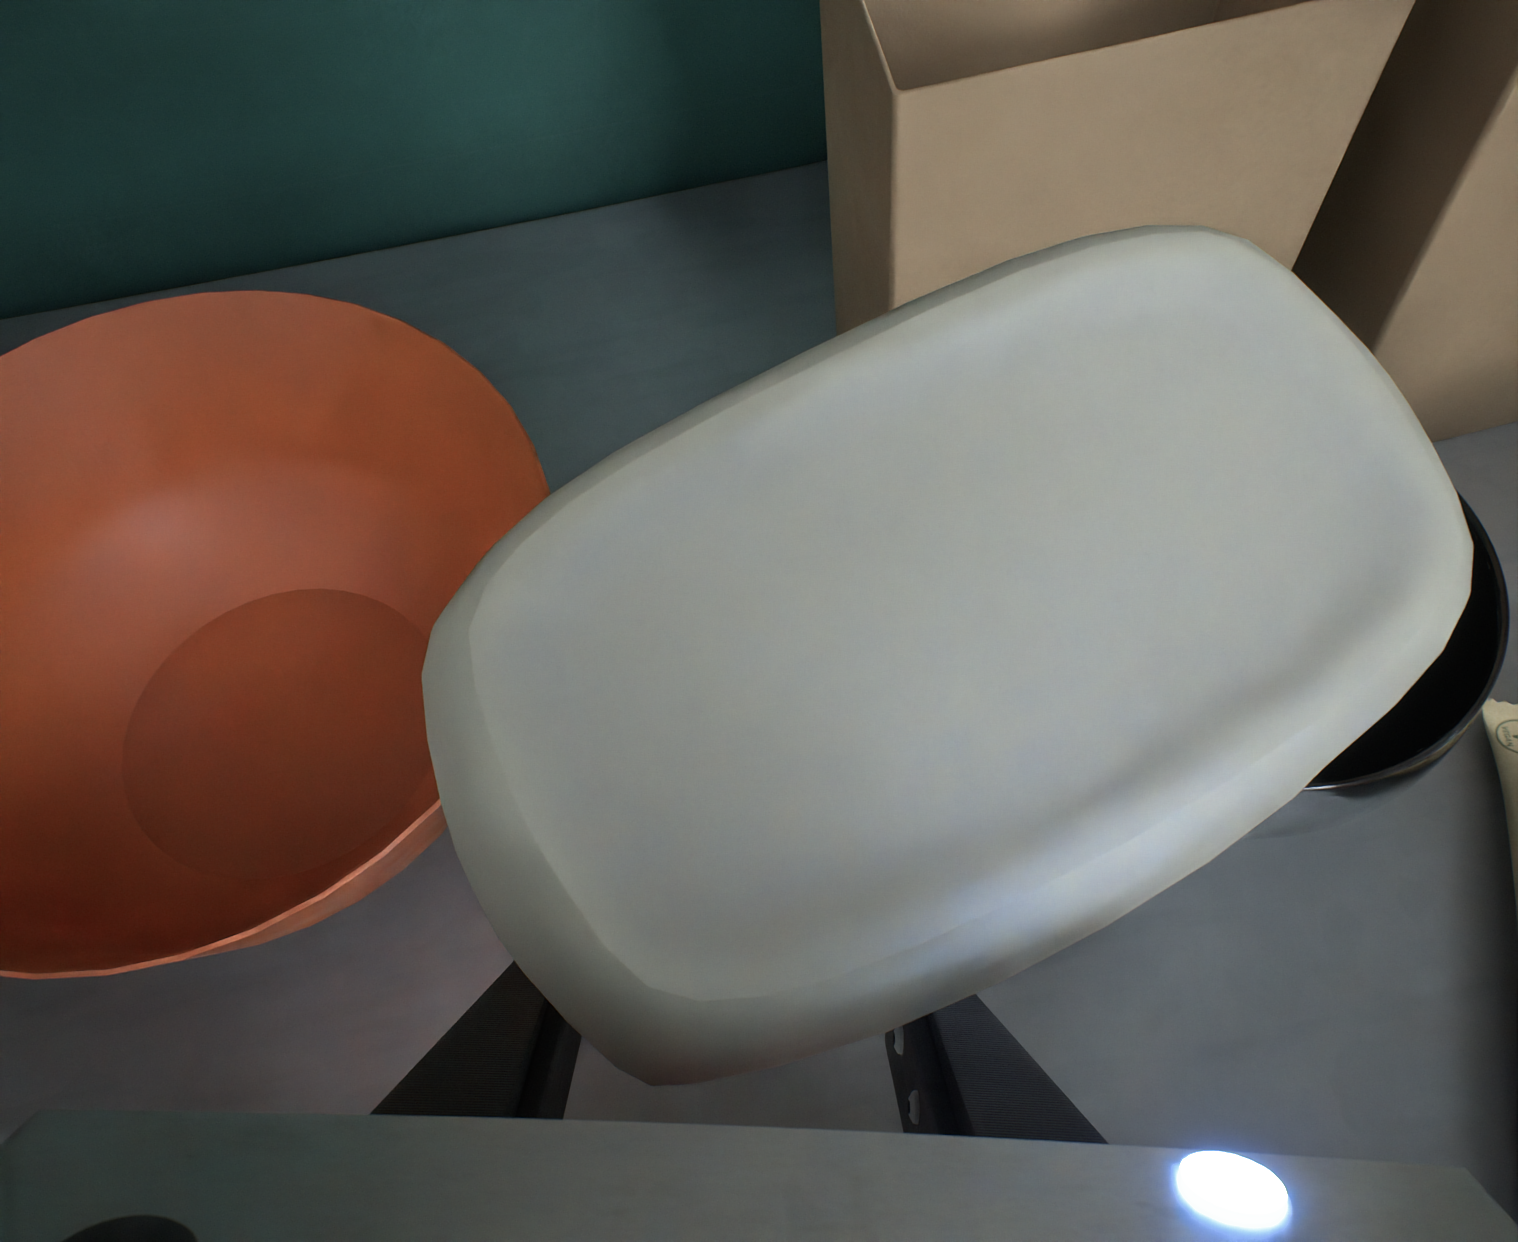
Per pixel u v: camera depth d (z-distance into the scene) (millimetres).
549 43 457
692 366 469
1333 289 389
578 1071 354
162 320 385
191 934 349
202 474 414
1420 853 368
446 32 447
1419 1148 333
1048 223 321
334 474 415
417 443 396
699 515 87
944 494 88
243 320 386
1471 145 318
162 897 368
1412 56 331
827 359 90
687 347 473
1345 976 354
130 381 392
